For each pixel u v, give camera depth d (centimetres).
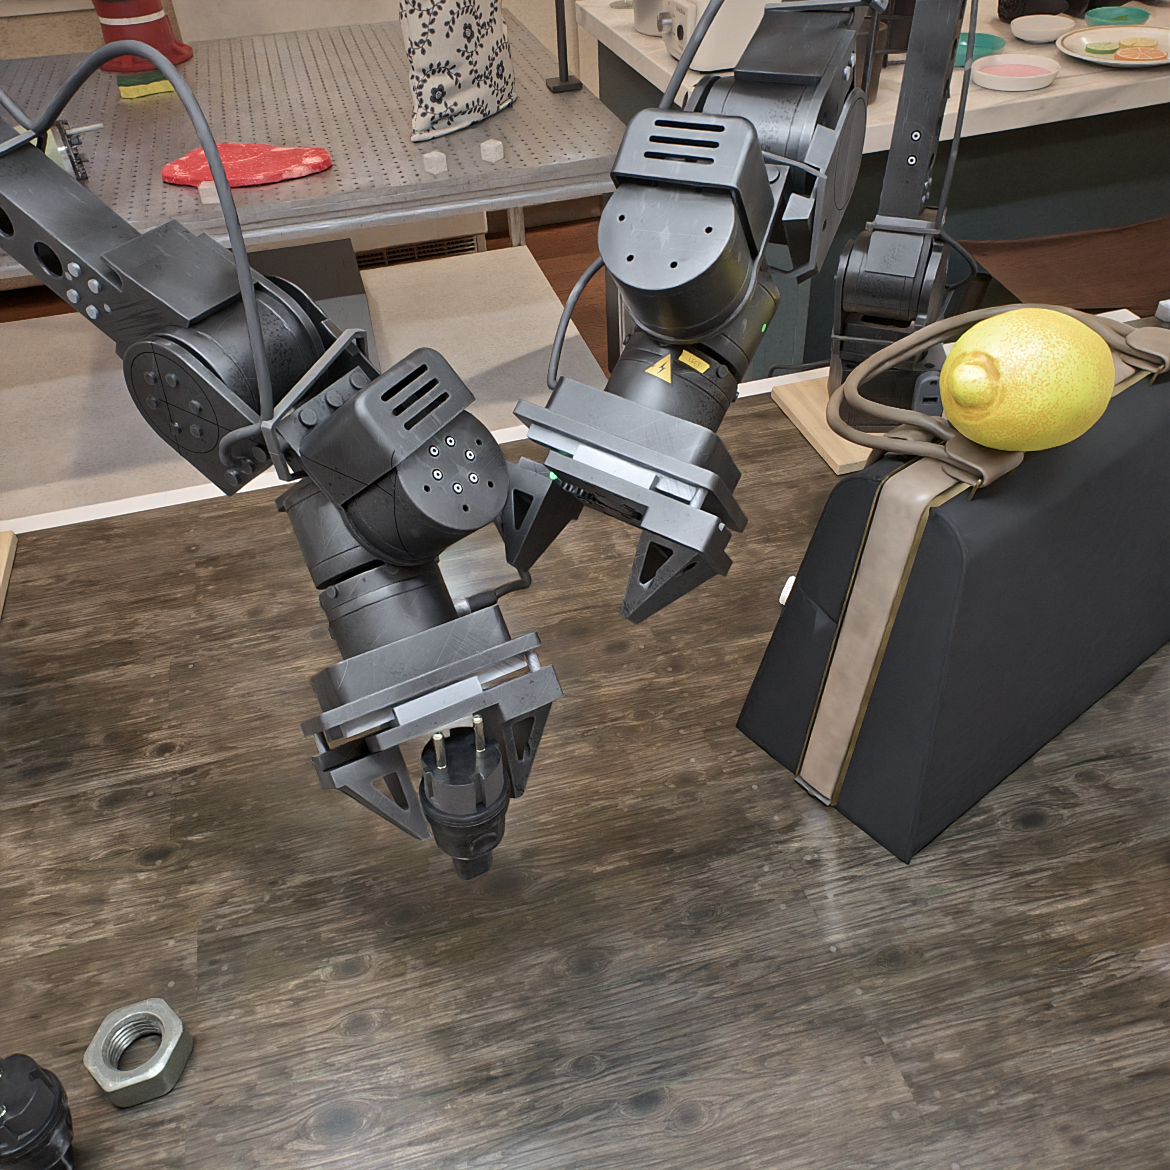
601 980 60.0
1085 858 64.7
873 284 88.6
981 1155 52.2
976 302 177.6
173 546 93.6
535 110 196.2
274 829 69.3
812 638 65.3
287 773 72.9
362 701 44.4
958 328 70.6
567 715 75.7
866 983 59.2
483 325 257.3
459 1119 54.6
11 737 76.8
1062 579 62.8
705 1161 52.5
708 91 49.8
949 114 149.0
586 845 67.1
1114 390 63.2
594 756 72.7
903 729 61.6
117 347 47.5
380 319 262.5
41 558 93.2
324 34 247.8
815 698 66.8
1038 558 59.8
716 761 71.8
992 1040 56.5
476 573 88.6
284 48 239.3
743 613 83.2
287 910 64.6
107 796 72.2
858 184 183.8
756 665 78.7
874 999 58.4
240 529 95.1
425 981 60.5
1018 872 64.1
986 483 55.1
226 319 44.9
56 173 46.7
